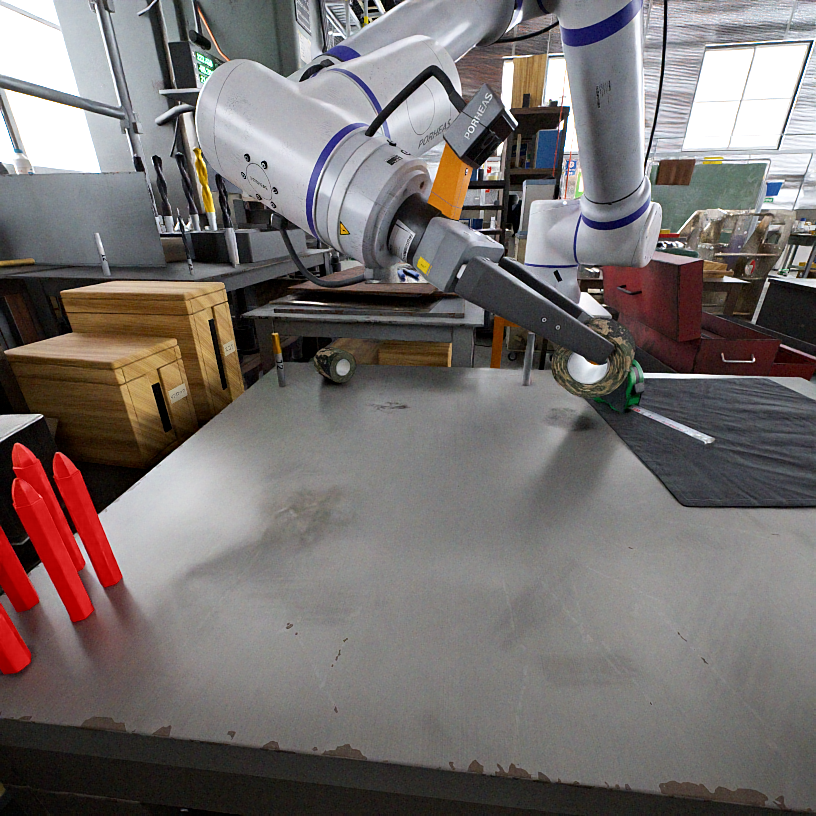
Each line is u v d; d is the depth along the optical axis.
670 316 1.197
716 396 0.638
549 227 1.161
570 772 0.209
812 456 0.478
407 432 0.537
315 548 0.350
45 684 0.249
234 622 0.286
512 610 0.294
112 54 1.779
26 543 0.469
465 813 0.252
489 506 0.400
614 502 0.405
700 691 0.244
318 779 0.227
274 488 0.427
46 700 0.240
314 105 0.325
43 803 0.306
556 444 0.508
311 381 0.703
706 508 0.396
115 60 1.790
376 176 0.306
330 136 0.313
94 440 0.641
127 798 0.289
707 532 0.366
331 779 0.225
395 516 0.387
